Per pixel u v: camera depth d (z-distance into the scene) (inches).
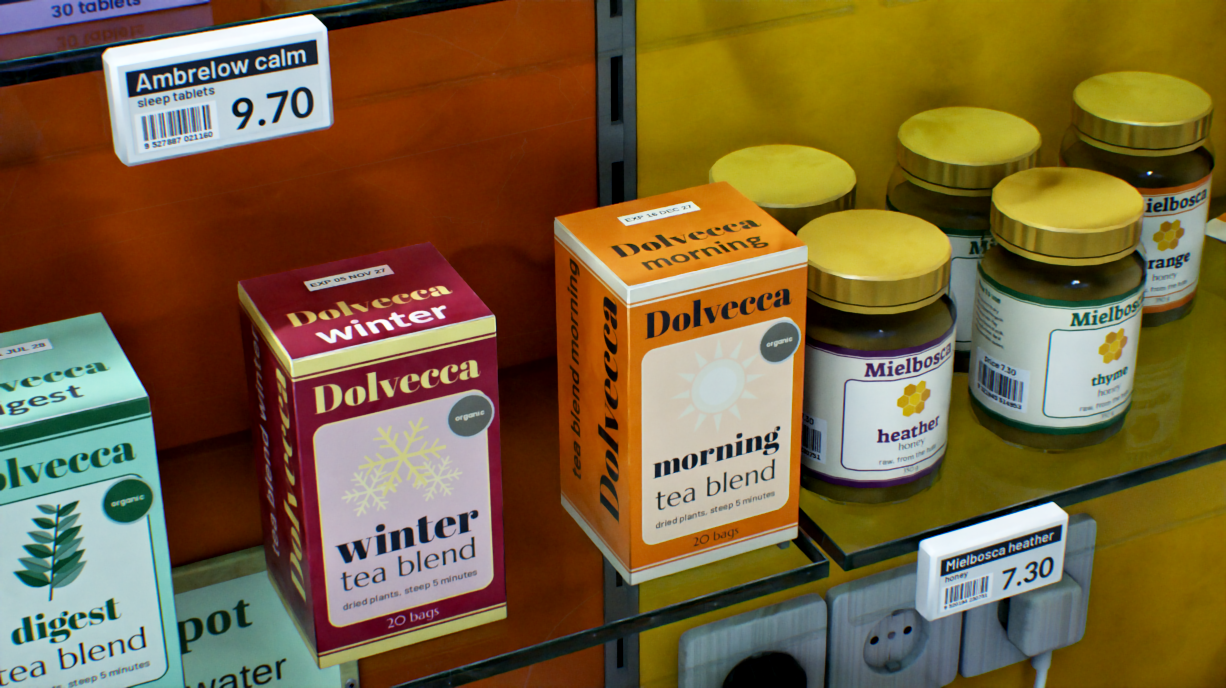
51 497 28.72
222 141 26.07
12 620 29.27
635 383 32.00
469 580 32.35
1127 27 42.64
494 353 30.79
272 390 30.84
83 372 29.23
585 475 34.36
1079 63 42.51
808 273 34.15
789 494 34.28
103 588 29.66
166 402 37.01
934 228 35.01
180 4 26.58
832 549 34.72
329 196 36.67
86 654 30.00
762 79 39.45
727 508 33.84
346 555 31.22
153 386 36.78
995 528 34.93
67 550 29.17
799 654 45.65
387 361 30.10
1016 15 41.33
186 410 37.25
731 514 33.93
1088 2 41.95
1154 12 42.78
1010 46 41.59
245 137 26.17
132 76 25.22
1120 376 36.42
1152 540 49.47
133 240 35.47
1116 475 36.29
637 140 38.86
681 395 32.48
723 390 32.79
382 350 29.99
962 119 38.81
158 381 36.78
